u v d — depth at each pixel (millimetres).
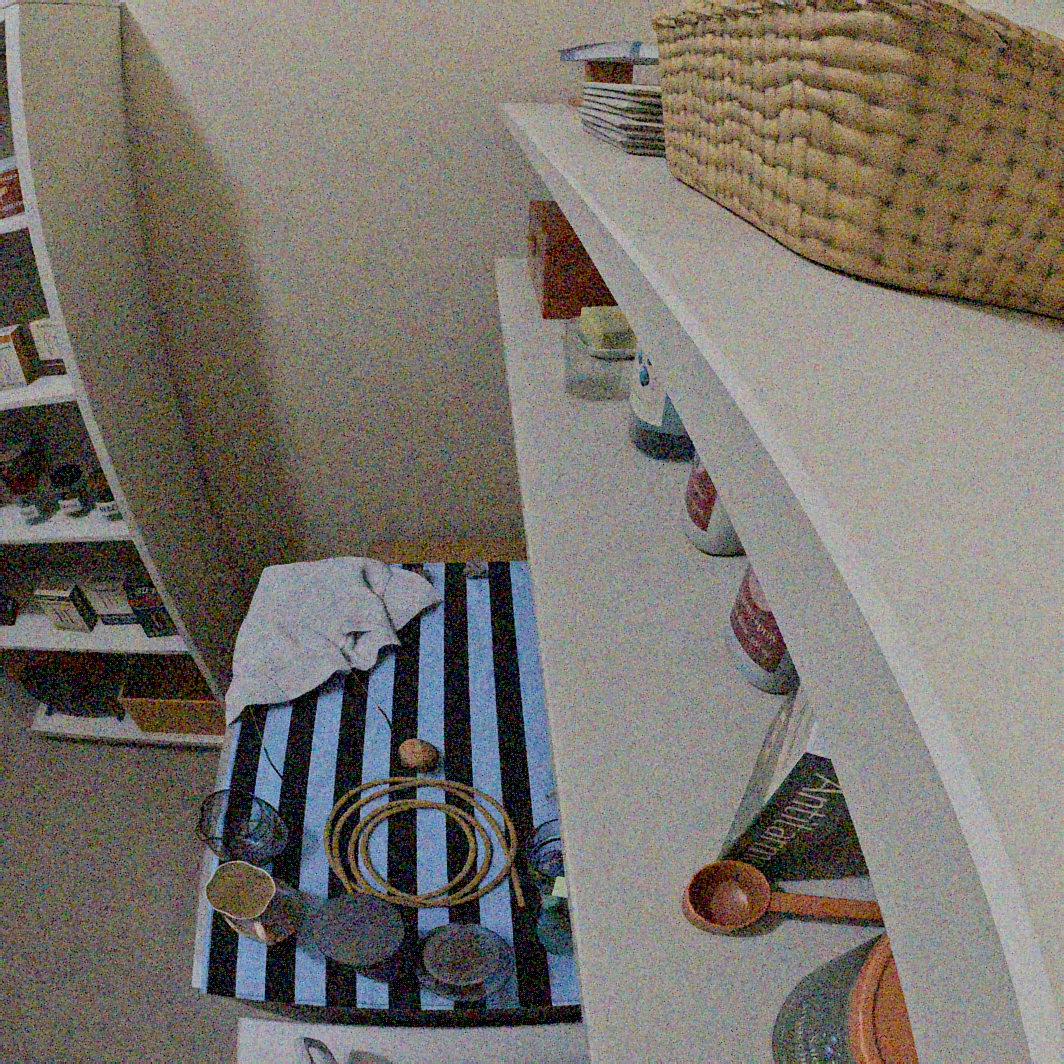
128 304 1009
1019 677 59
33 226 695
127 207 934
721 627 471
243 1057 508
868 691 67
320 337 1224
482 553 1531
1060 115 105
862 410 100
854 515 79
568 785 375
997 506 82
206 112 868
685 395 128
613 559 523
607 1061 247
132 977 1175
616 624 472
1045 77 97
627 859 338
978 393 110
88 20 605
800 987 260
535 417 680
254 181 981
